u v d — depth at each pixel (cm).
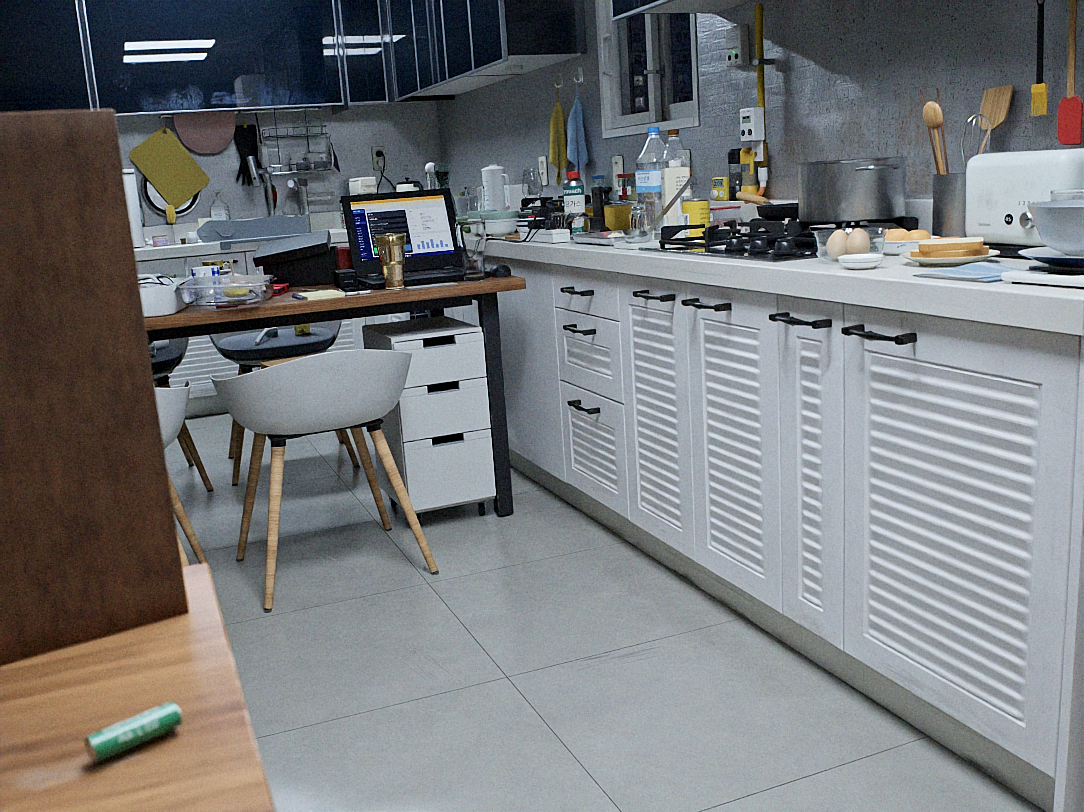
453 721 202.3
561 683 214.6
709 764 181.5
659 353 250.1
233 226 494.6
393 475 276.3
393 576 280.0
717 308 214.7
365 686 219.0
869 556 186.2
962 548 163.7
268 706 213.1
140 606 69.7
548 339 314.5
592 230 313.8
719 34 306.8
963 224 207.2
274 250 325.1
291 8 503.3
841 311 183.2
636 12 283.0
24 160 61.7
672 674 215.0
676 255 237.5
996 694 161.2
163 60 486.2
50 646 66.7
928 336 163.7
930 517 169.8
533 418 336.5
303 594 271.7
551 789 177.4
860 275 174.4
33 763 53.3
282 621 255.3
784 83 281.2
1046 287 145.1
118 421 67.1
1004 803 163.9
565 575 272.4
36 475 64.7
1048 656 149.7
